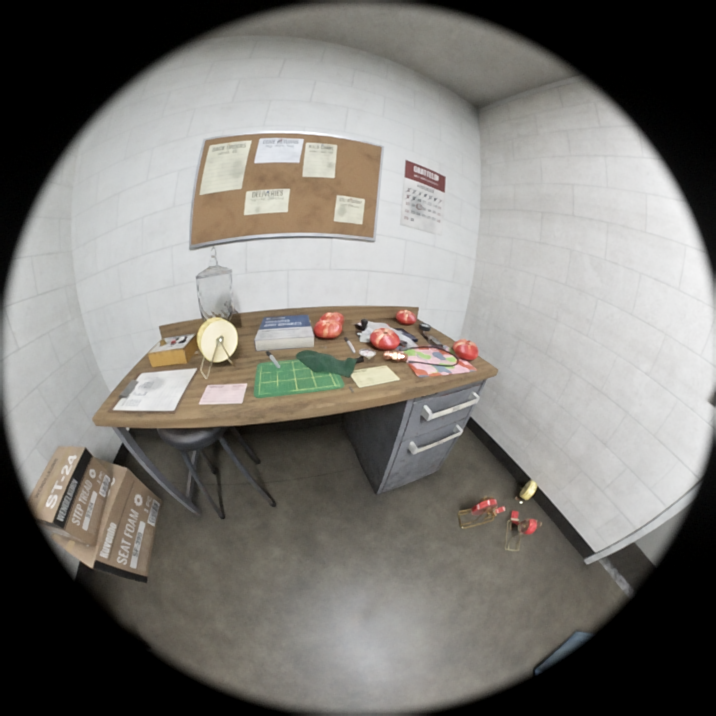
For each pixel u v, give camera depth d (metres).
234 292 0.807
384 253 0.979
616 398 0.380
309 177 0.645
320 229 0.800
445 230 1.013
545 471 0.732
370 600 0.402
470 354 0.701
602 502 0.302
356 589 0.452
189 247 0.594
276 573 0.468
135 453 0.336
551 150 0.314
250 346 0.700
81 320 0.350
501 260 0.985
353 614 0.335
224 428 0.541
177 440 0.410
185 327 0.742
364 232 0.873
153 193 0.357
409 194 0.838
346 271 0.963
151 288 0.587
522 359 0.965
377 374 0.603
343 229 0.834
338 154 0.614
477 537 0.641
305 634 0.219
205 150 0.364
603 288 0.408
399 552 0.629
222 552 0.472
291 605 0.338
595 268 0.422
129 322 0.579
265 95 0.287
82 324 0.362
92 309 0.394
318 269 0.910
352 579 0.499
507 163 0.622
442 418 0.746
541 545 0.454
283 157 0.545
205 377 0.486
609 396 0.420
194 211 0.518
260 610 0.275
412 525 0.765
